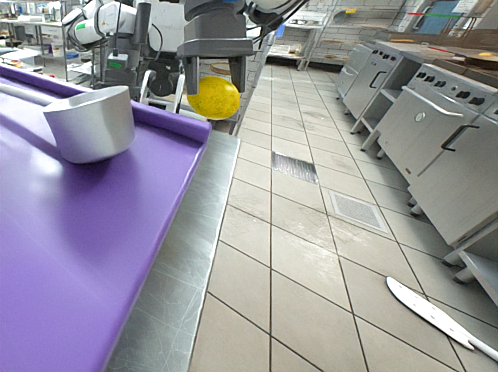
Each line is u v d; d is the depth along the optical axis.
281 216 1.335
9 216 0.099
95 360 0.060
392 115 1.686
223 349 0.819
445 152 1.196
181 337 0.245
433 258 1.120
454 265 1.091
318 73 4.125
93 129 0.108
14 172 0.125
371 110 2.035
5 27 7.557
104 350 0.062
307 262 1.098
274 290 0.989
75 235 0.091
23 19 4.186
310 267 1.077
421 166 1.303
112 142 0.113
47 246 0.087
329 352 0.814
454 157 1.141
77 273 0.079
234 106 0.309
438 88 1.377
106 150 0.112
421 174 1.289
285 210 1.374
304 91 3.262
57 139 0.120
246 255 1.128
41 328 0.065
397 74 1.858
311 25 3.951
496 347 0.830
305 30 4.374
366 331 0.867
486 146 1.019
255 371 0.771
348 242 1.192
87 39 0.654
